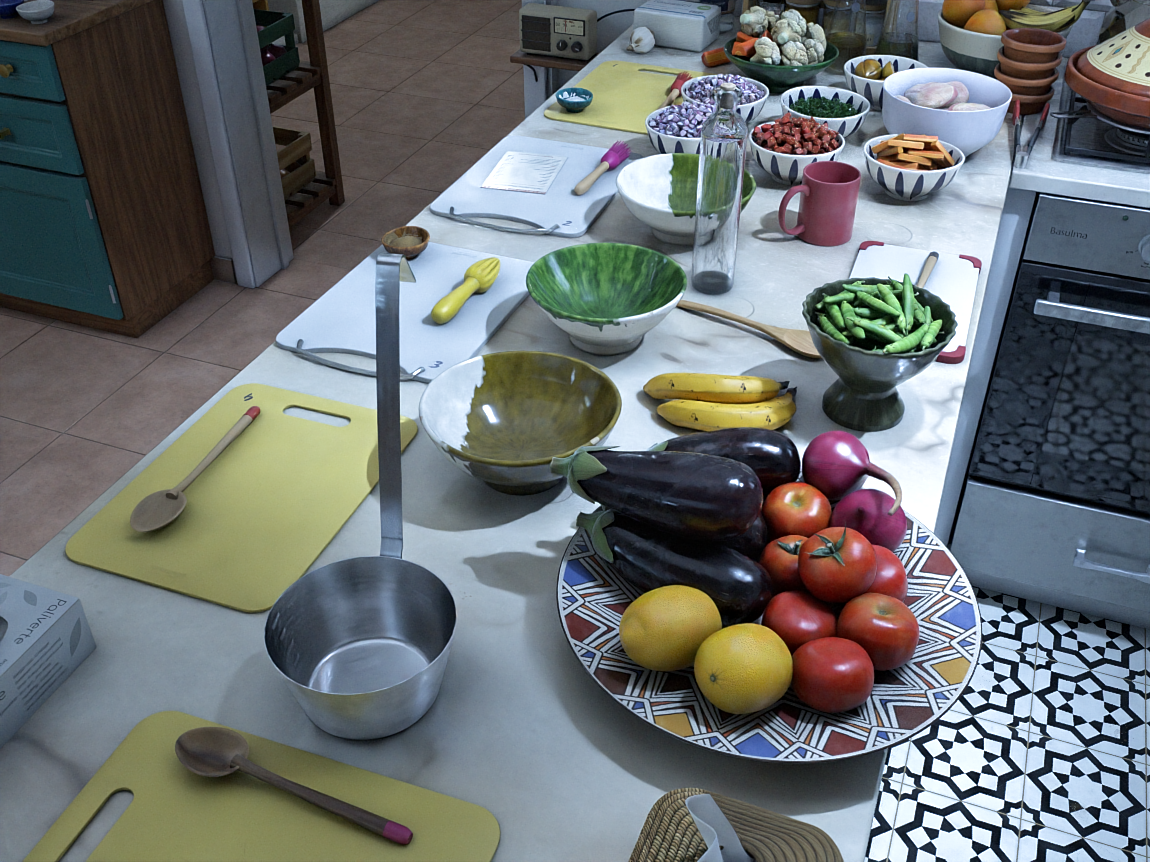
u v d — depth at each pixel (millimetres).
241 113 3257
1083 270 1933
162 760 941
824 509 1087
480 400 1278
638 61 2315
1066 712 2186
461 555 1144
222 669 1025
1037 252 1937
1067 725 2161
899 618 960
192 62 3137
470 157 4300
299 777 927
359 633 1048
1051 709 2192
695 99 1974
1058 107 2105
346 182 4126
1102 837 1969
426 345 1443
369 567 1025
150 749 950
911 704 936
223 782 923
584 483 1039
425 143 4409
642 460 1025
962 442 2217
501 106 4717
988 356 2098
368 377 1400
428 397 1219
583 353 1442
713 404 1287
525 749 954
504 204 1768
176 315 3382
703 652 924
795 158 1768
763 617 1004
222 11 3087
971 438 2205
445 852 872
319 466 1253
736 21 2522
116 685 1011
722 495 988
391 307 937
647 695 948
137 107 3053
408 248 1595
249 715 984
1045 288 1966
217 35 3089
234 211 3360
